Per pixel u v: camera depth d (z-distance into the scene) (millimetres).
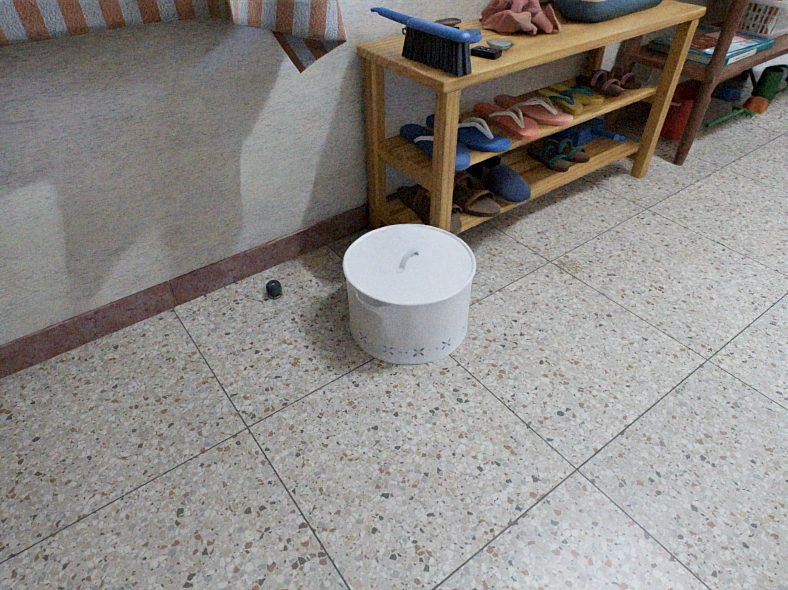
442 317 977
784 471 859
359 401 973
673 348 1066
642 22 1202
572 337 1092
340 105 1163
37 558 765
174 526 799
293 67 1051
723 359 1043
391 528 794
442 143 1013
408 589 729
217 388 999
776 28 1688
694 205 1475
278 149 1129
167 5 764
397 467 871
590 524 796
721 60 1442
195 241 1126
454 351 1065
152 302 1131
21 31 694
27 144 851
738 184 1561
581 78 1464
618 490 837
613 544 773
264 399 978
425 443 905
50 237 947
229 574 746
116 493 840
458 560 758
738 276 1238
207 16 772
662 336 1092
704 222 1411
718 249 1318
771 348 1064
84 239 985
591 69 1571
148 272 1099
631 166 1651
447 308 969
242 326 1125
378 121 1188
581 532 787
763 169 1629
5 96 801
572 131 1538
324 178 1243
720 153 1713
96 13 729
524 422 936
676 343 1077
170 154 997
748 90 2130
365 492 838
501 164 1349
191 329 1120
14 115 820
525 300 1180
